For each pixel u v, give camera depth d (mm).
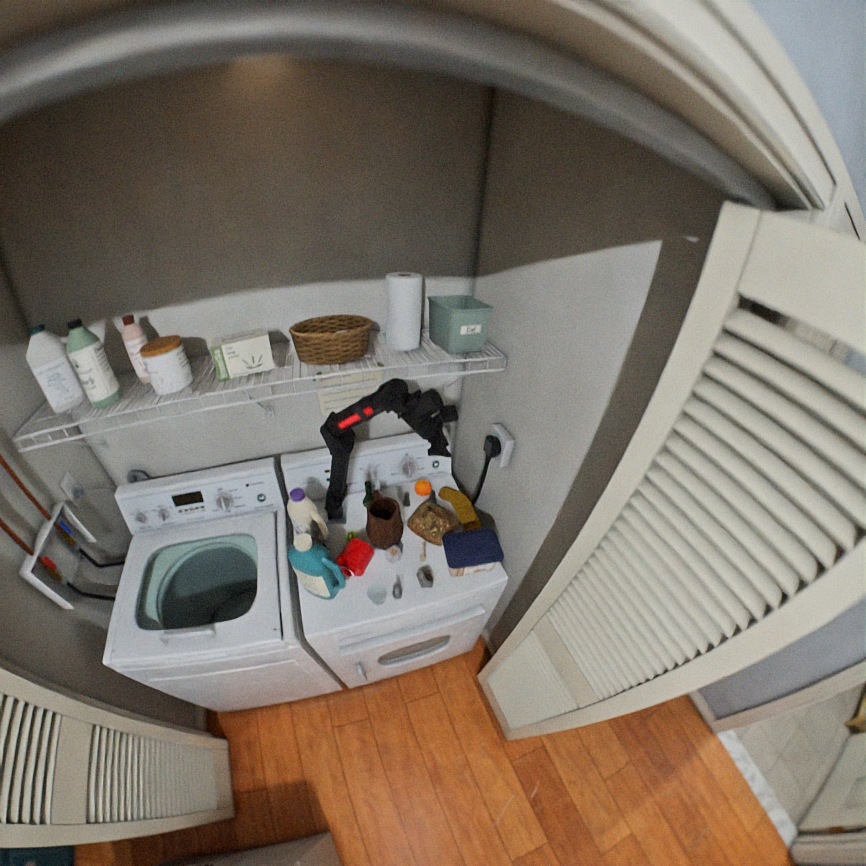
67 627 594
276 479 1151
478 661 1572
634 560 504
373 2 80
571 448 817
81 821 253
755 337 268
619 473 510
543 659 846
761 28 65
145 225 626
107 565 845
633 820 867
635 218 484
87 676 595
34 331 505
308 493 1213
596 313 646
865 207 233
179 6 51
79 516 790
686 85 110
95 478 918
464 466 1553
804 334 455
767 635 274
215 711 1177
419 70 618
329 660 1018
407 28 93
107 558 894
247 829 781
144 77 377
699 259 399
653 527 458
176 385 735
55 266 547
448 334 958
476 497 1320
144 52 60
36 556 529
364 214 864
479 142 813
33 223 443
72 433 812
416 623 1023
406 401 834
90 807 302
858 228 231
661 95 133
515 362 992
